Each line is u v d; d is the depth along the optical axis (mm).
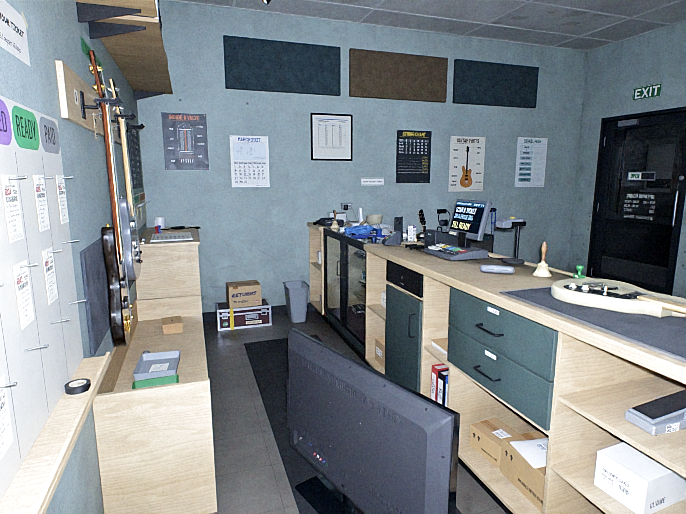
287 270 4540
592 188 5365
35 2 1282
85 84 1765
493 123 5056
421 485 1438
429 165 4873
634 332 1298
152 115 3898
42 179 1147
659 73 4532
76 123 1629
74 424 1075
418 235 3308
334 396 1796
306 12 4077
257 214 4344
